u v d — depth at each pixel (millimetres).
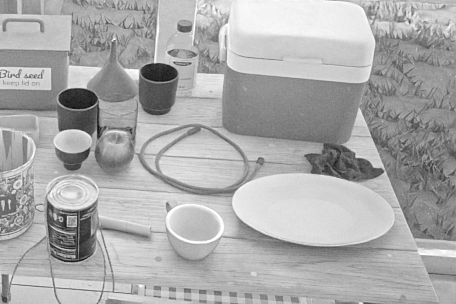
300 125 1537
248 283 1222
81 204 1209
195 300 1512
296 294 1218
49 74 1595
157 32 1903
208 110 1653
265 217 1347
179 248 1236
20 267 1247
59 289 2149
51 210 1217
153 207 1378
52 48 1566
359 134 1582
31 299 2116
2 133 1326
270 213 1358
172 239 1238
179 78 1670
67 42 1589
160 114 1631
